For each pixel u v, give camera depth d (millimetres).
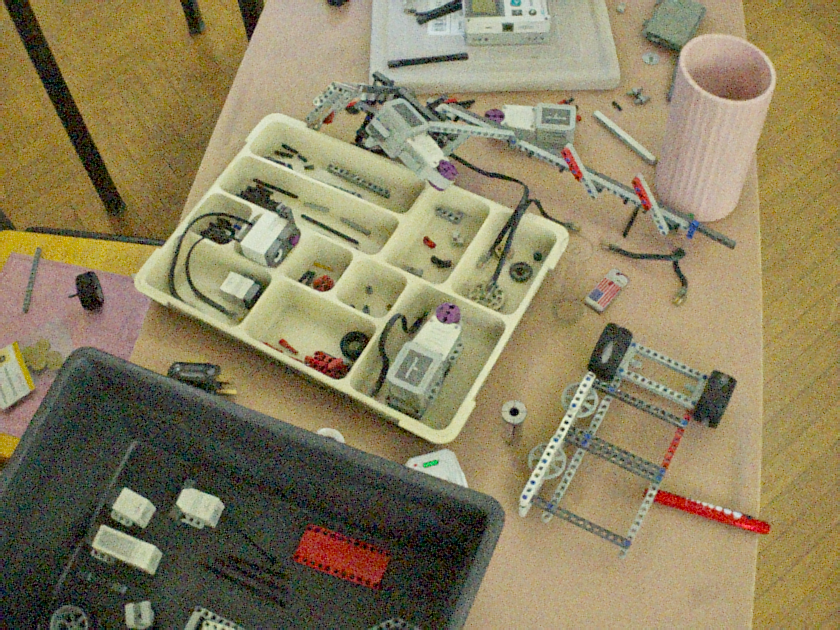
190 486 898
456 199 1050
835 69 2114
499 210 1022
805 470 1611
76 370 842
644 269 1016
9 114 2244
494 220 1027
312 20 1262
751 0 2254
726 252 1020
